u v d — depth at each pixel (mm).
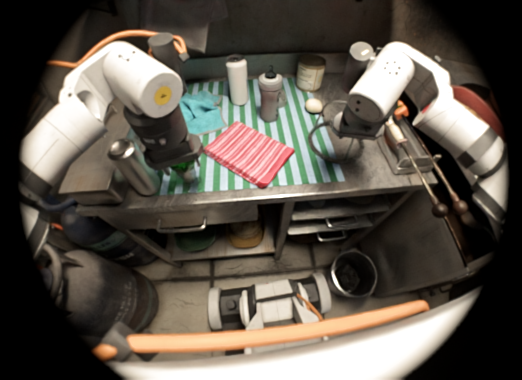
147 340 74
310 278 1026
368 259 1023
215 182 588
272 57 841
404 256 812
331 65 888
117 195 526
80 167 514
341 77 899
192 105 693
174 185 582
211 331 1041
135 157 454
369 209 753
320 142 674
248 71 882
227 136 671
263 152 635
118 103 666
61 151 218
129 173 468
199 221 664
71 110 216
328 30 780
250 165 606
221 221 679
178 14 546
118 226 650
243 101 762
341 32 788
